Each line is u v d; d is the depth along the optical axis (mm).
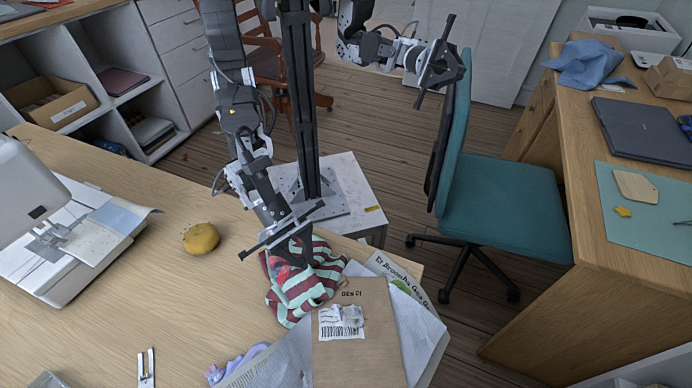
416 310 543
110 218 589
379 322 518
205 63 2007
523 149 1435
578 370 945
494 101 2385
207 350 500
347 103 2444
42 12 1213
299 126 840
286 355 453
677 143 857
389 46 648
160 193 746
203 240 606
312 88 772
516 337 960
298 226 514
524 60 2111
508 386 1095
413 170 1893
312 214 1028
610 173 798
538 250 971
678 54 1468
